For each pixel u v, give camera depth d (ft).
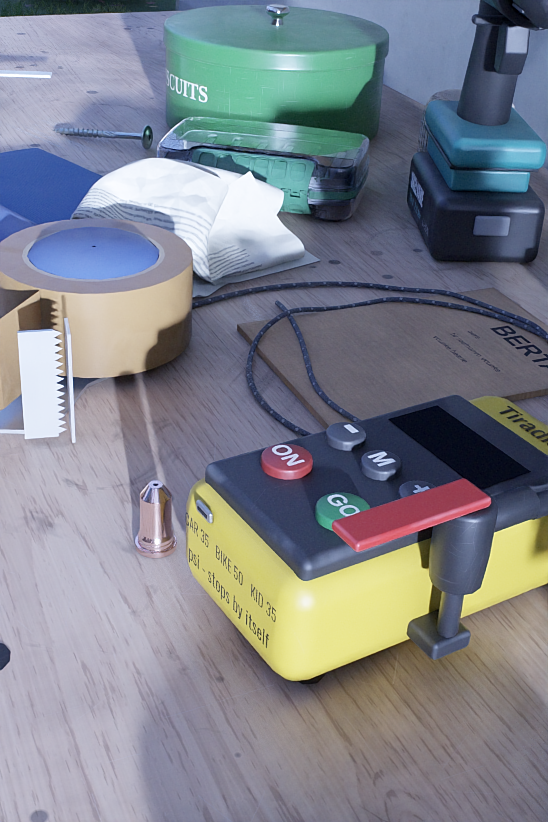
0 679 1.345
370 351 2.109
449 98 2.878
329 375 2.019
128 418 1.884
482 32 2.400
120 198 2.347
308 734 1.293
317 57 3.034
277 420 1.902
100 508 1.657
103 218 2.176
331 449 1.468
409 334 2.180
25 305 1.841
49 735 1.273
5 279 1.928
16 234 2.084
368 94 3.212
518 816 1.205
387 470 1.407
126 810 1.188
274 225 2.492
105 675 1.359
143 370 1.980
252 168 2.689
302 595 1.266
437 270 2.501
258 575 1.310
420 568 1.342
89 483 1.712
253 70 3.045
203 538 1.410
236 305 2.291
